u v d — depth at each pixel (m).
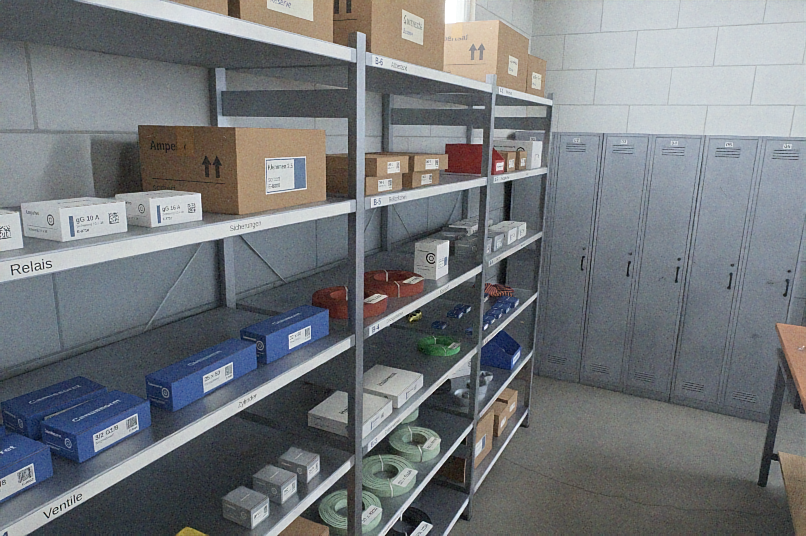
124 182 1.425
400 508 1.949
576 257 4.021
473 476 2.664
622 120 4.134
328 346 1.435
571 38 4.186
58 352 1.329
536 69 2.931
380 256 2.487
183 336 1.478
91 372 1.250
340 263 2.350
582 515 2.741
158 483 1.458
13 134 1.183
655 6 3.904
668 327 3.829
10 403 0.998
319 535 1.575
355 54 1.367
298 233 2.076
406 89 2.175
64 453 0.925
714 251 3.617
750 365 3.646
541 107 4.377
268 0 1.157
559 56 4.248
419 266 2.130
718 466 3.182
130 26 0.947
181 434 1.024
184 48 1.196
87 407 0.991
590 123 4.238
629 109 4.101
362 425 1.632
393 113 2.479
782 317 3.515
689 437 3.484
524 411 3.462
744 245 3.535
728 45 3.756
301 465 1.469
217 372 1.179
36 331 1.276
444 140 3.126
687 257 3.695
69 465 0.907
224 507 1.329
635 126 4.102
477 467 2.867
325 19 1.323
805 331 2.759
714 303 3.674
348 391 1.602
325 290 1.796
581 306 4.070
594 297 4.016
